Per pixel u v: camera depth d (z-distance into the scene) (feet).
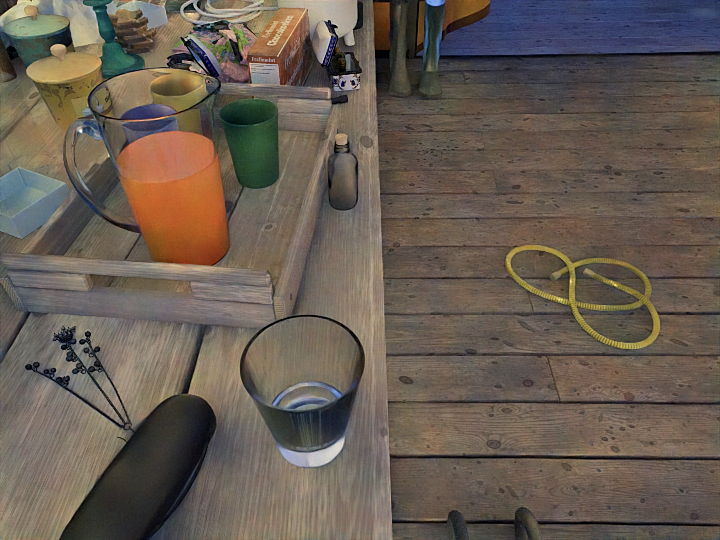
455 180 7.208
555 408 4.755
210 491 1.623
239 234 2.405
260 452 1.710
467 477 4.319
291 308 2.085
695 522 4.080
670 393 4.862
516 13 11.473
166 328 2.068
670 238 6.345
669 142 7.822
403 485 4.276
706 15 11.225
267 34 3.138
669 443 4.520
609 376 4.991
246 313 2.008
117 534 1.409
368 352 1.984
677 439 4.545
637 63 9.679
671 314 5.560
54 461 1.694
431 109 8.586
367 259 2.338
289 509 1.584
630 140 7.872
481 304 5.629
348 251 2.375
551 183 7.140
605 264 6.041
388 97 8.883
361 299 2.172
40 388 1.883
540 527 4.048
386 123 8.285
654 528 4.043
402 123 8.281
